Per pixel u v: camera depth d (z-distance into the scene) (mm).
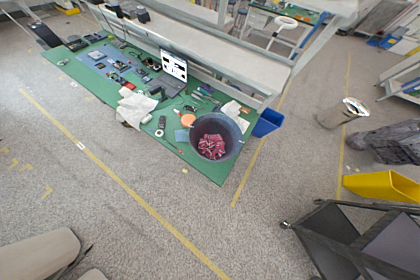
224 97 1052
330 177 1587
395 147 1441
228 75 868
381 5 3132
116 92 981
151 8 840
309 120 2034
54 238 965
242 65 599
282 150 1722
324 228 1147
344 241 1110
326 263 1025
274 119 1579
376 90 2587
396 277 547
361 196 1490
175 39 667
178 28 731
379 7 3167
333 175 1604
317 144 1817
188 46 643
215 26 756
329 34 460
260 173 1539
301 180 1538
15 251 763
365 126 2068
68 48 1162
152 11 818
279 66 620
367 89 2579
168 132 845
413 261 708
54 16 3014
